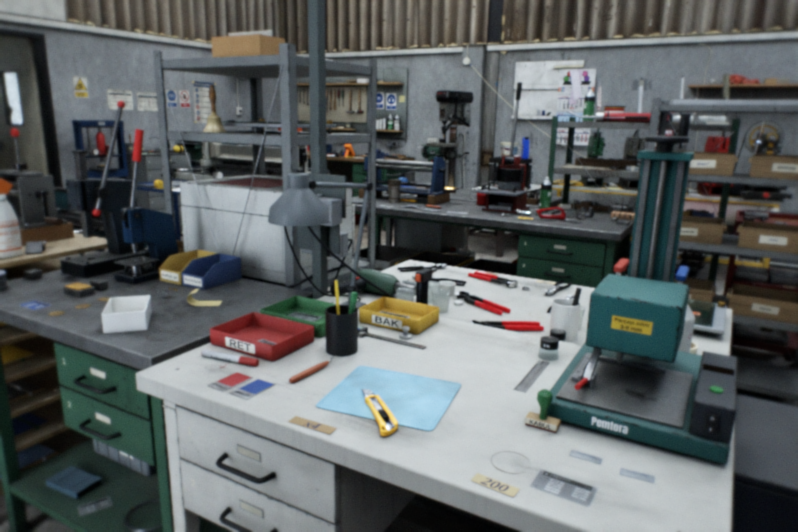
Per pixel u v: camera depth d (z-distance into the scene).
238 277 1.938
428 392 1.164
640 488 0.875
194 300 1.702
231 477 1.197
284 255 1.942
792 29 5.484
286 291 1.822
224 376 1.222
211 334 1.380
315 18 1.592
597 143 5.715
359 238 1.670
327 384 1.195
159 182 4.613
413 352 1.367
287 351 1.331
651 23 6.053
